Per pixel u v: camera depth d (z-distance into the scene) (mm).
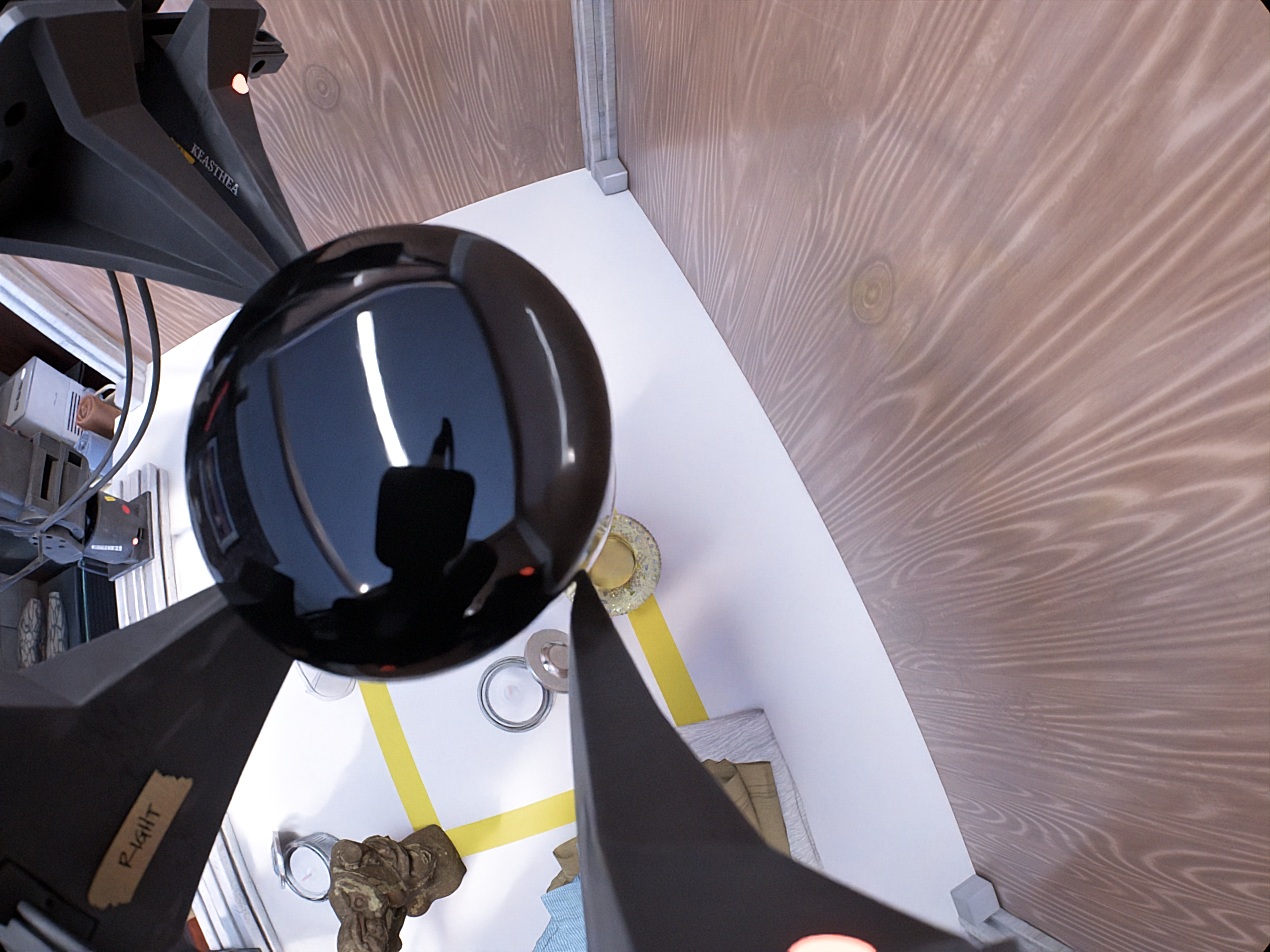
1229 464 94
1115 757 158
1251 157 58
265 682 75
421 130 408
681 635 374
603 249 490
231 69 84
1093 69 87
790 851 310
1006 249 153
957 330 195
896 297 224
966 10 112
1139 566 137
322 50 293
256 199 96
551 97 433
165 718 52
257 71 120
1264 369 76
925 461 252
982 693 257
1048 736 204
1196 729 115
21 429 952
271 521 52
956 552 249
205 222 81
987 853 281
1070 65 93
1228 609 100
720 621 377
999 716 244
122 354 416
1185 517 114
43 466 236
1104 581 155
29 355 1060
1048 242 134
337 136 371
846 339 280
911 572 300
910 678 340
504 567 55
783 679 362
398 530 53
